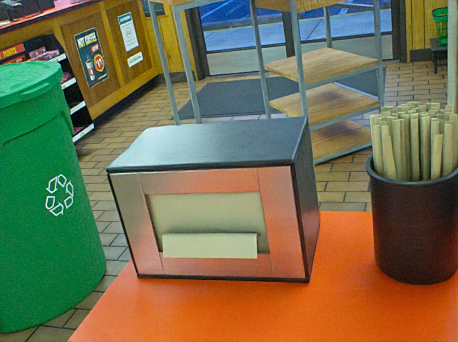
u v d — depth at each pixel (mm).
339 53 2831
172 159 475
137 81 4467
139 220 501
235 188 456
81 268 1939
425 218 420
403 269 448
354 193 2353
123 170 480
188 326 456
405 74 3821
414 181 445
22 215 1716
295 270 477
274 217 458
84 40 3770
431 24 3916
